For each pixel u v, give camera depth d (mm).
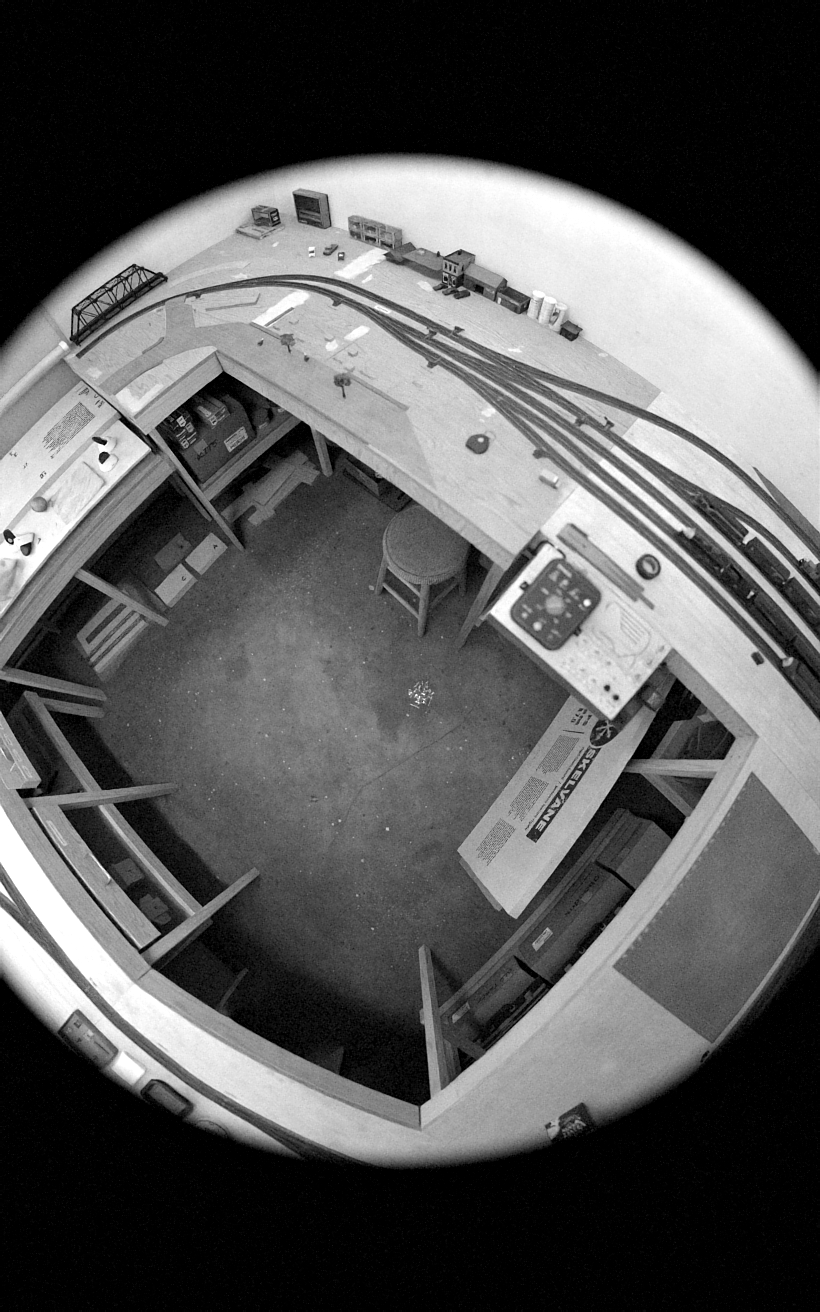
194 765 1856
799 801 799
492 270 1078
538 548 1005
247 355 1071
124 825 1309
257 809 1817
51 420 1220
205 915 1199
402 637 1974
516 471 974
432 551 1451
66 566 1230
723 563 866
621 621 909
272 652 1964
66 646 1980
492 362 1054
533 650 971
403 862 1769
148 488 1320
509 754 1862
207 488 1551
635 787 1821
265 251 1218
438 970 1661
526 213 830
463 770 1850
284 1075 692
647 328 914
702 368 890
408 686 1928
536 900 1724
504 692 1919
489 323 1096
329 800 1826
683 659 884
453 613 1996
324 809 1818
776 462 921
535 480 969
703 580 909
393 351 1065
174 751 1869
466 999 1542
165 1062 682
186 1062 689
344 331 1088
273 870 1761
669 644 885
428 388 1032
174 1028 709
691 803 1280
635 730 1290
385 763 1859
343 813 1815
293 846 1784
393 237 1124
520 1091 677
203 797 1826
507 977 1465
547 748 1746
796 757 823
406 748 1872
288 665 1951
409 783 1840
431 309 1110
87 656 1892
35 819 924
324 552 2065
